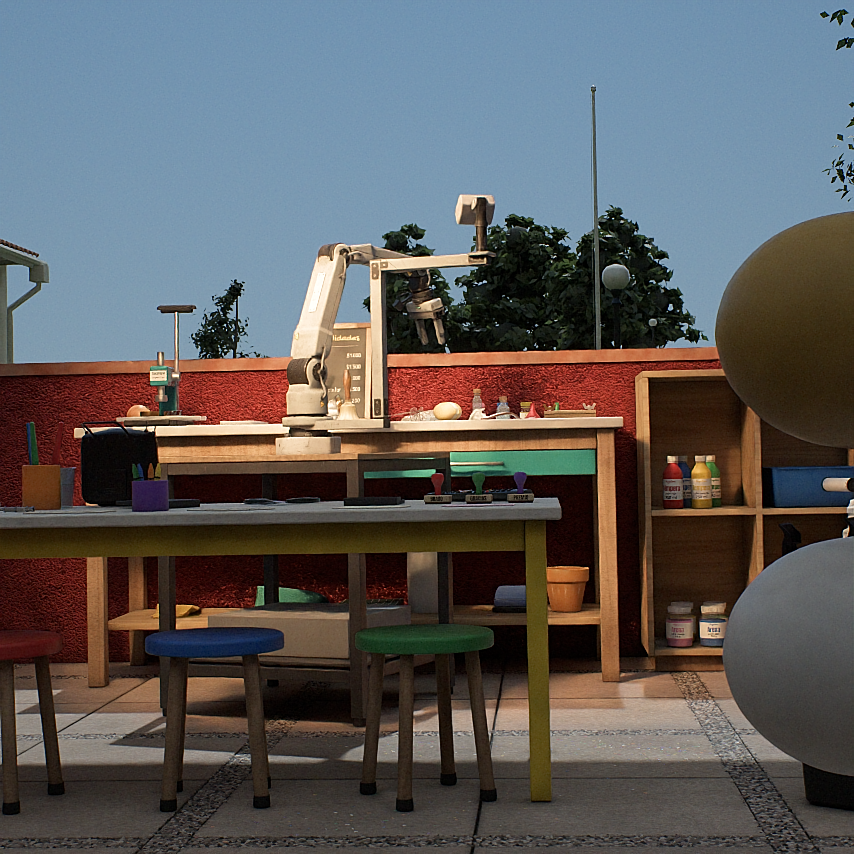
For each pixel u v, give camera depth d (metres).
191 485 5.341
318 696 4.505
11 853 2.772
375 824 2.929
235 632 3.198
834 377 1.417
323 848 2.758
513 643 5.256
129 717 4.204
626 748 3.629
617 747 3.643
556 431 4.703
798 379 1.431
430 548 3.121
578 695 4.422
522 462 4.705
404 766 3.034
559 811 3.006
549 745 3.086
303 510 3.110
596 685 4.604
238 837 2.856
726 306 1.490
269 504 3.552
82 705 4.426
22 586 5.375
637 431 5.160
